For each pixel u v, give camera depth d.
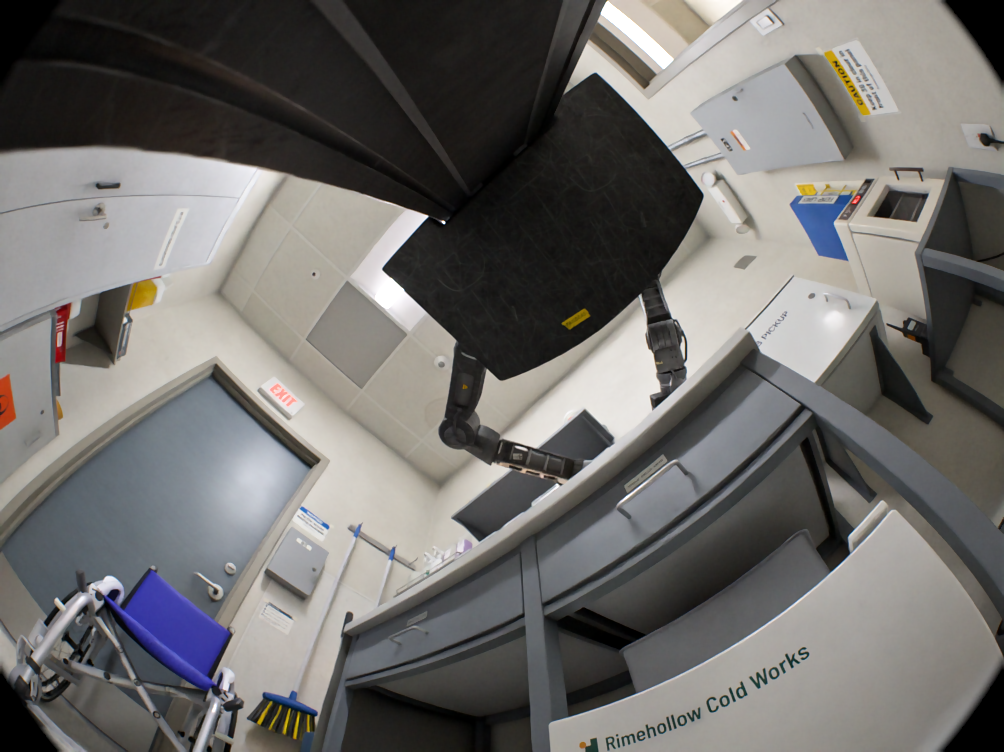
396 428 2.716
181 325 1.762
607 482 0.602
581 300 0.524
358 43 0.072
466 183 0.393
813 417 0.349
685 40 1.586
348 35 0.065
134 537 0.870
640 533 0.457
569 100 0.412
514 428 2.592
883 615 0.117
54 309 0.493
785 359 0.723
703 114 1.069
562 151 0.442
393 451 2.781
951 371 0.400
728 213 1.595
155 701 0.433
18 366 0.355
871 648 0.106
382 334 2.449
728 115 0.949
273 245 2.178
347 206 2.107
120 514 0.866
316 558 1.503
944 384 0.407
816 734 0.087
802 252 1.251
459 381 0.824
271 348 2.431
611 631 0.544
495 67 0.158
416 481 2.725
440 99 0.153
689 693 0.212
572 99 0.411
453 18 0.090
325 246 2.202
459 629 0.574
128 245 0.724
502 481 1.588
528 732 0.731
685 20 1.505
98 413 0.951
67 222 0.387
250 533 1.432
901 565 0.130
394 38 0.082
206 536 1.209
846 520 0.511
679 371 0.676
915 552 0.123
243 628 0.982
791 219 1.218
